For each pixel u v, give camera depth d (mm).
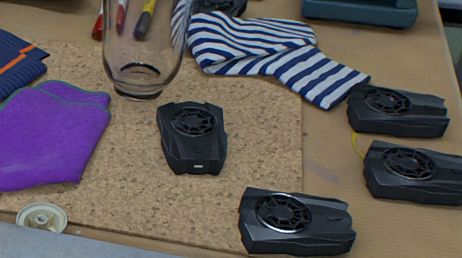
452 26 1119
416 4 760
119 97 691
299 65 703
